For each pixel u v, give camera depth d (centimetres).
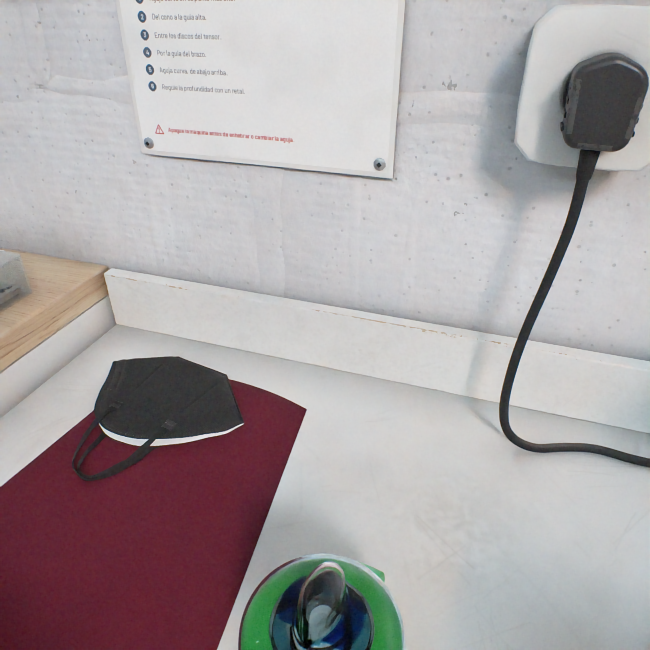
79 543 32.5
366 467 38.1
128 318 53.1
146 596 29.6
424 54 33.9
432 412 43.1
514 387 42.8
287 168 41.1
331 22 34.2
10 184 51.2
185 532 33.3
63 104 44.5
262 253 45.8
